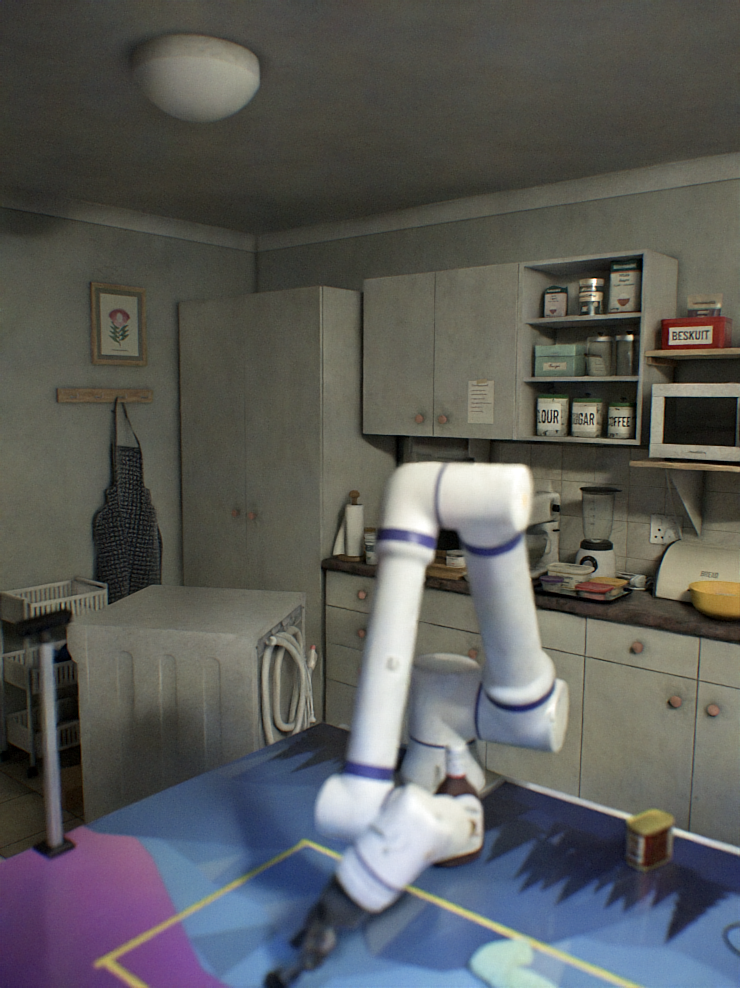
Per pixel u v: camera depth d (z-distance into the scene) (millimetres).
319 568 3811
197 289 4417
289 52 2155
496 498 1446
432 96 2467
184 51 2052
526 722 1779
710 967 1339
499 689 1756
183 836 1742
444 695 1874
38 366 3774
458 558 3502
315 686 3894
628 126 2720
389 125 2734
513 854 1681
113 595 4012
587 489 3269
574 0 1857
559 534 3649
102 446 4058
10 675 3646
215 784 1981
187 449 4348
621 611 2862
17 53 2155
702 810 2759
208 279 4467
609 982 1305
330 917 1257
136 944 1391
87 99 2497
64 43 2096
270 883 1574
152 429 4272
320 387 3714
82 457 3980
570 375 3277
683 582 2987
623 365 3377
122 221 4029
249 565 4116
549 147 2959
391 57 2184
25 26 1997
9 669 3644
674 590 3002
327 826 1419
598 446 3497
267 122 2710
